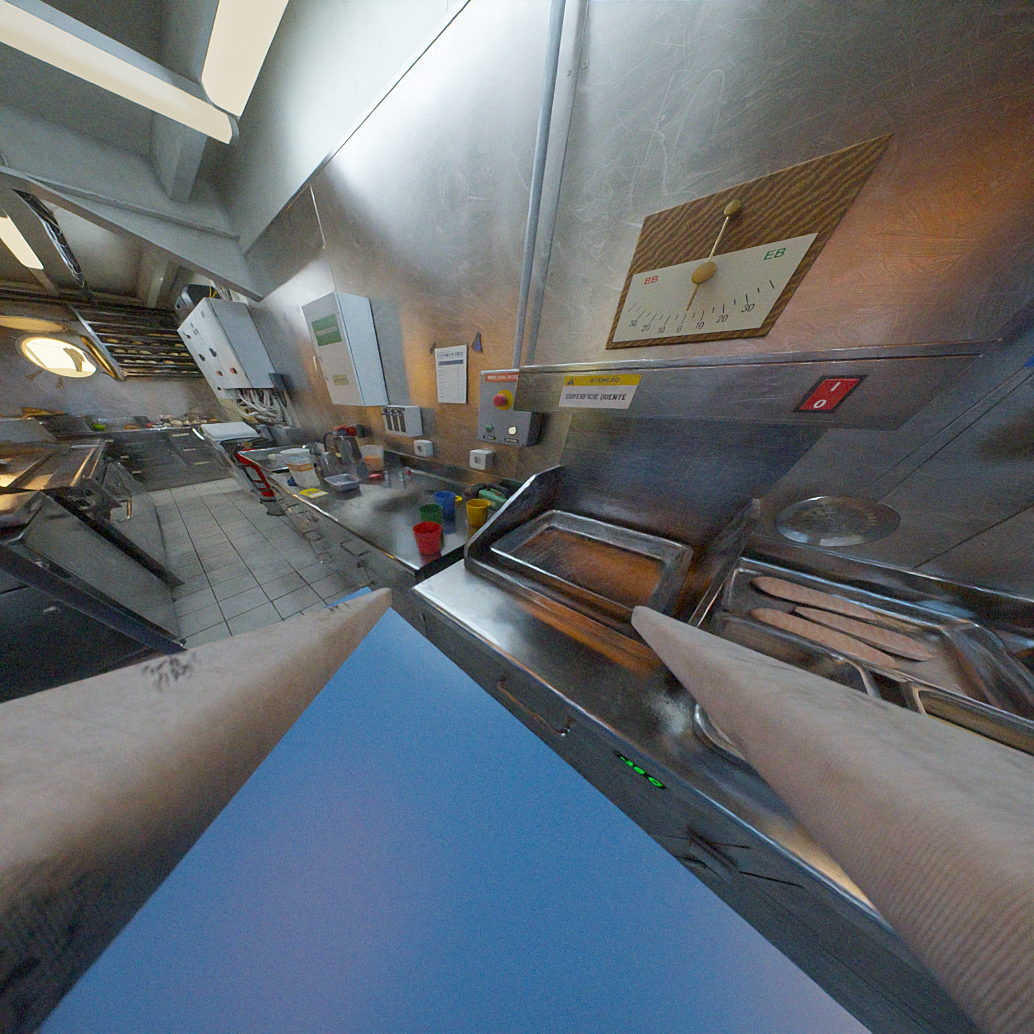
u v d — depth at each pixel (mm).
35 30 582
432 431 1153
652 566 615
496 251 651
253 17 555
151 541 1675
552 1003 207
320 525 1161
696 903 247
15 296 2236
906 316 373
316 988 213
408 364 1038
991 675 378
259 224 1181
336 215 894
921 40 291
